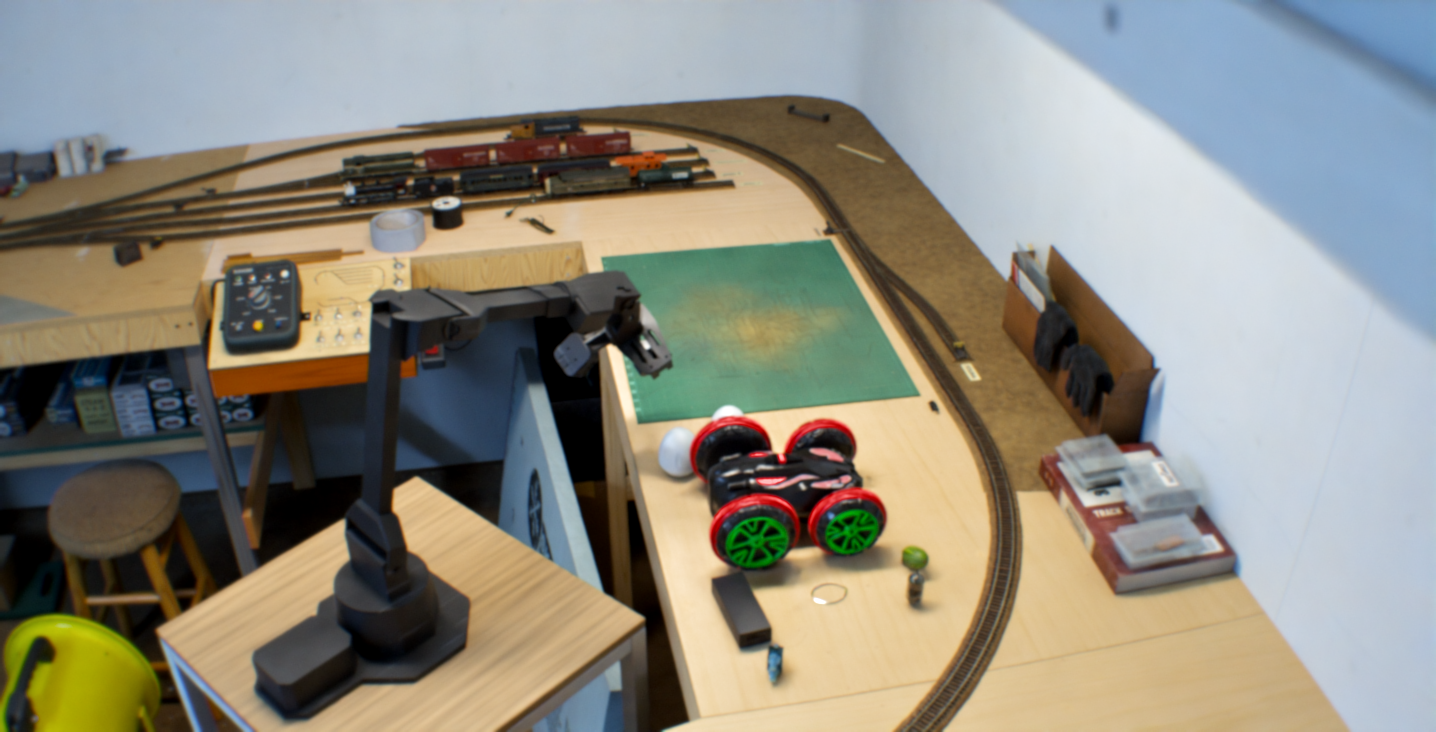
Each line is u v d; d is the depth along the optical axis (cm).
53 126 280.0
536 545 270.3
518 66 300.2
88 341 223.5
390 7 285.7
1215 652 148.2
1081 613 155.3
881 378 202.6
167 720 270.9
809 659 149.1
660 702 282.7
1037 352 197.7
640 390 199.3
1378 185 20.7
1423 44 20.3
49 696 223.8
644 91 310.3
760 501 157.4
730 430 171.9
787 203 261.2
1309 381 141.1
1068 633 152.2
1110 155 185.8
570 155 277.5
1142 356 181.5
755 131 296.3
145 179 277.7
